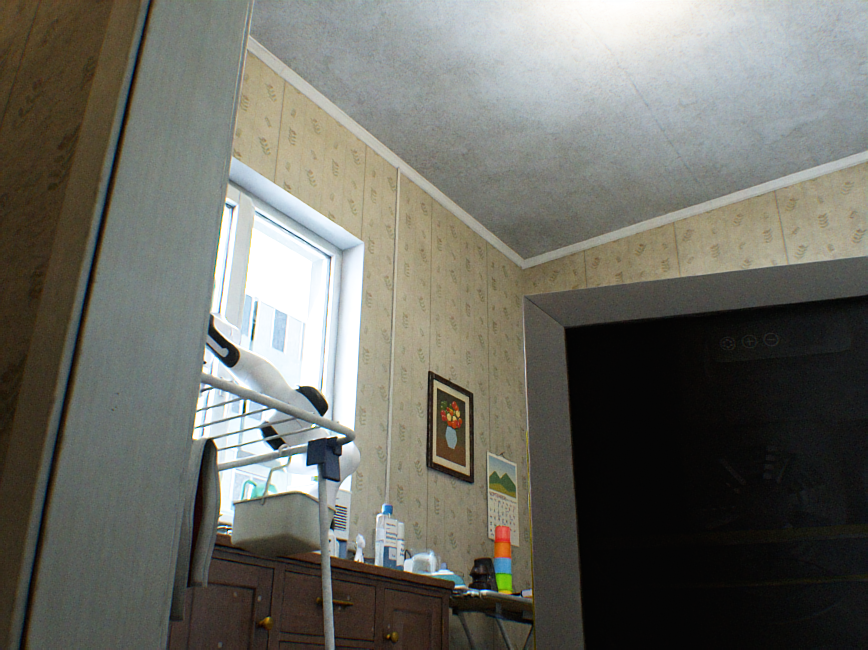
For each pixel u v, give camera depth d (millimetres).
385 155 3931
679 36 3250
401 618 2576
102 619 659
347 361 3435
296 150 3394
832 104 3602
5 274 852
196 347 808
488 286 4513
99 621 657
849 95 3544
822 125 3737
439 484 3685
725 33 3231
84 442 684
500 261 4705
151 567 709
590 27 3213
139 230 783
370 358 3479
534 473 753
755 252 4096
